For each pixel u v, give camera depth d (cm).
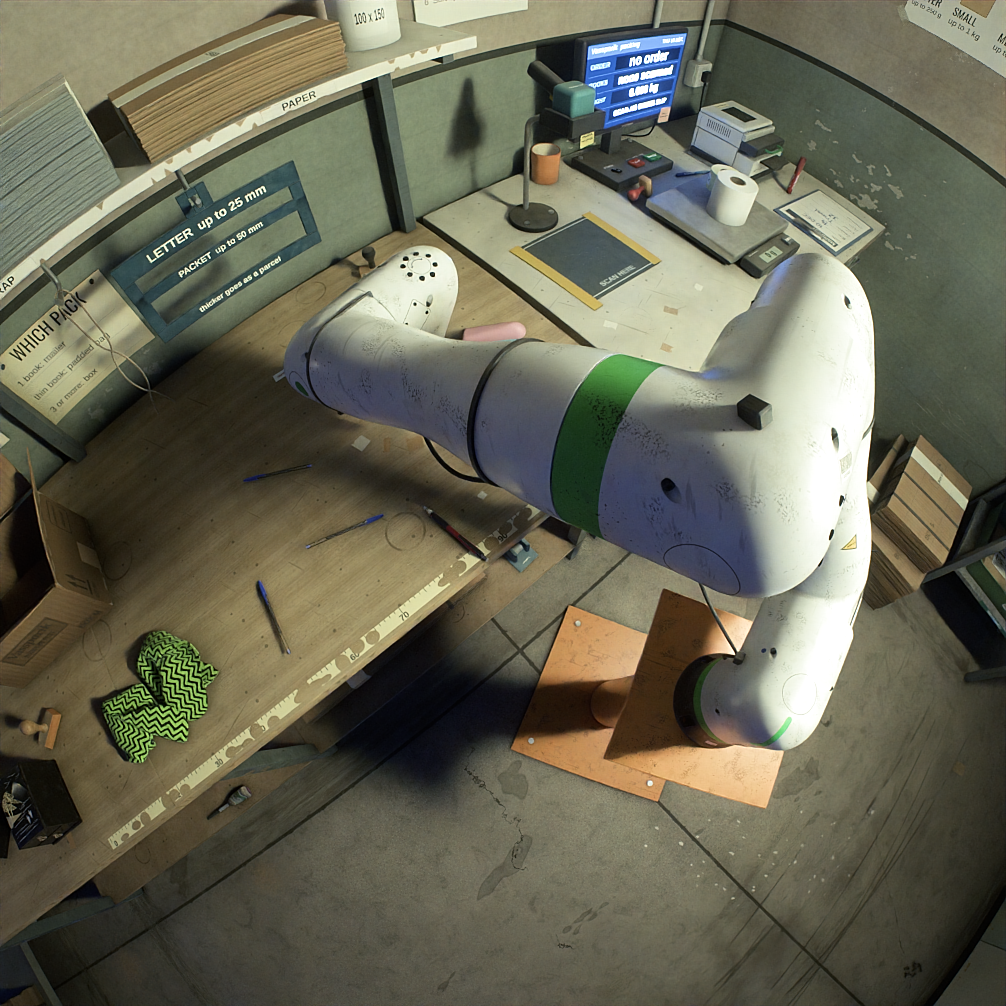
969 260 102.9
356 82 50.8
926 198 102.5
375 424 87.7
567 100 72.4
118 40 40.6
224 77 40.4
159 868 112.7
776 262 102.0
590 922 125.2
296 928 122.4
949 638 155.7
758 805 65.4
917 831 127.9
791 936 118.1
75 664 70.0
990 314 106.8
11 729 64.1
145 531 80.1
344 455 85.4
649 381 27.3
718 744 66.6
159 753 65.2
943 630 157.2
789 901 123.5
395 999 113.7
